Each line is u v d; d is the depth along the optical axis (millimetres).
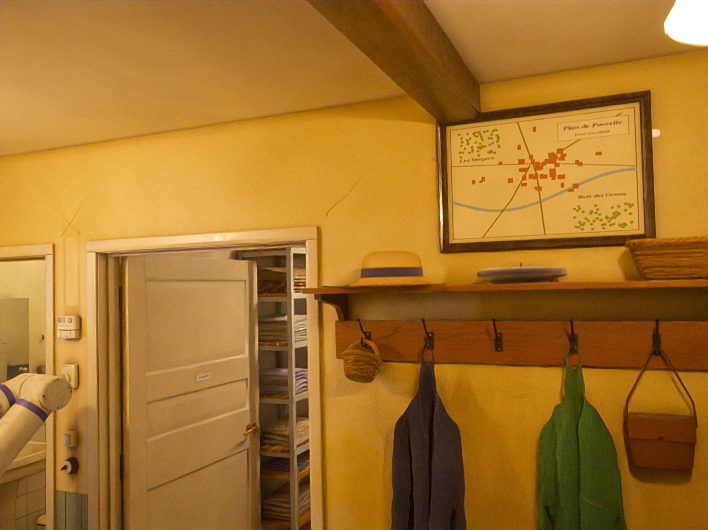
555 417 1869
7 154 2927
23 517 4273
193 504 3167
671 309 1811
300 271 3906
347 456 2213
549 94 1965
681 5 702
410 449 2069
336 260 2251
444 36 1621
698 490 1772
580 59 1844
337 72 1907
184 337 3150
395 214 2163
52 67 1814
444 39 1620
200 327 3265
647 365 1813
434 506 1937
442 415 1974
